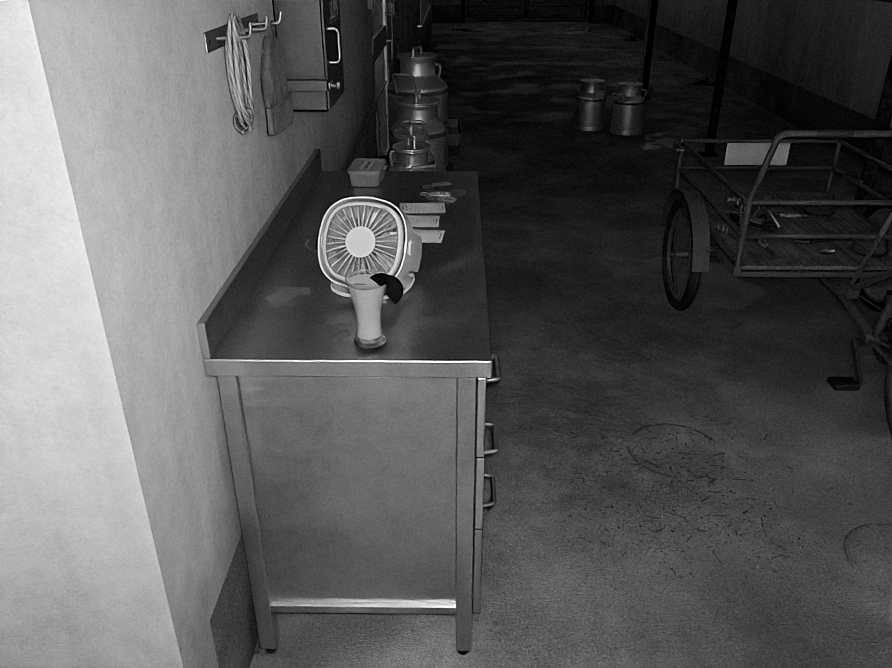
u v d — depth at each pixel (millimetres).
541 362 3269
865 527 2355
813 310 3723
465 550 1768
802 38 7222
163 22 1322
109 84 1119
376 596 1858
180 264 1410
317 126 2777
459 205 2410
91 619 1381
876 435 2789
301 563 1812
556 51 12171
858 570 2195
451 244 2104
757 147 3929
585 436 2784
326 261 1761
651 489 2517
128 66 1183
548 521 2379
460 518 1724
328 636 1988
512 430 2818
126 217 1179
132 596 1353
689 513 2412
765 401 2994
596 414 2912
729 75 9160
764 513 2412
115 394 1158
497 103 8363
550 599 2099
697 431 2812
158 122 1303
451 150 6520
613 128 7065
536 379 3143
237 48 1566
